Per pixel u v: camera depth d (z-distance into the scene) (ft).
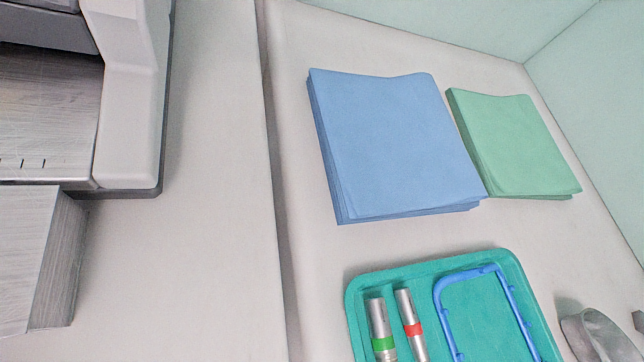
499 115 1.520
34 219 0.508
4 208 0.499
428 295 0.919
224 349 0.660
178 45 0.982
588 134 1.716
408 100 1.192
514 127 1.513
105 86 0.625
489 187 1.234
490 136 1.396
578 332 1.019
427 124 1.142
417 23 1.590
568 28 1.806
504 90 1.793
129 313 0.623
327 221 0.908
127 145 0.603
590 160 1.708
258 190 0.863
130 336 0.607
